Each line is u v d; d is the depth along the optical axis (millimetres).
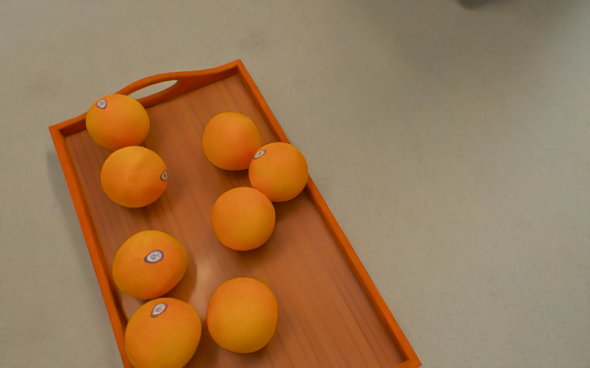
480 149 766
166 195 685
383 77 837
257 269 633
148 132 706
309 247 650
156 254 555
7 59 835
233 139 639
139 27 882
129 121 660
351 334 595
